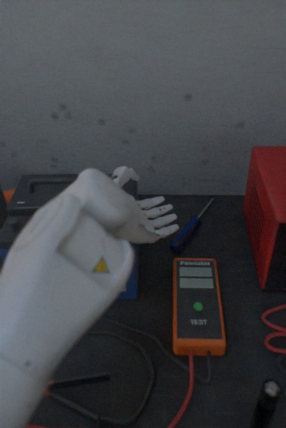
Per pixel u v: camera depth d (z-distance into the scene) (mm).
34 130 917
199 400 584
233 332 676
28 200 704
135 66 811
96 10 746
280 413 567
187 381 608
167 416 567
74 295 318
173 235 877
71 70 822
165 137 914
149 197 993
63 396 594
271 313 705
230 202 969
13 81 843
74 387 605
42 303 300
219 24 752
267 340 655
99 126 903
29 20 763
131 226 473
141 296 742
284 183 708
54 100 867
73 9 747
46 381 296
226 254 826
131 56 798
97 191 394
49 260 310
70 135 921
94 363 636
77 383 601
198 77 820
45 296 303
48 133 921
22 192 724
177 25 757
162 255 828
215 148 926
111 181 446
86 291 325
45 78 836
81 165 974
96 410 576
